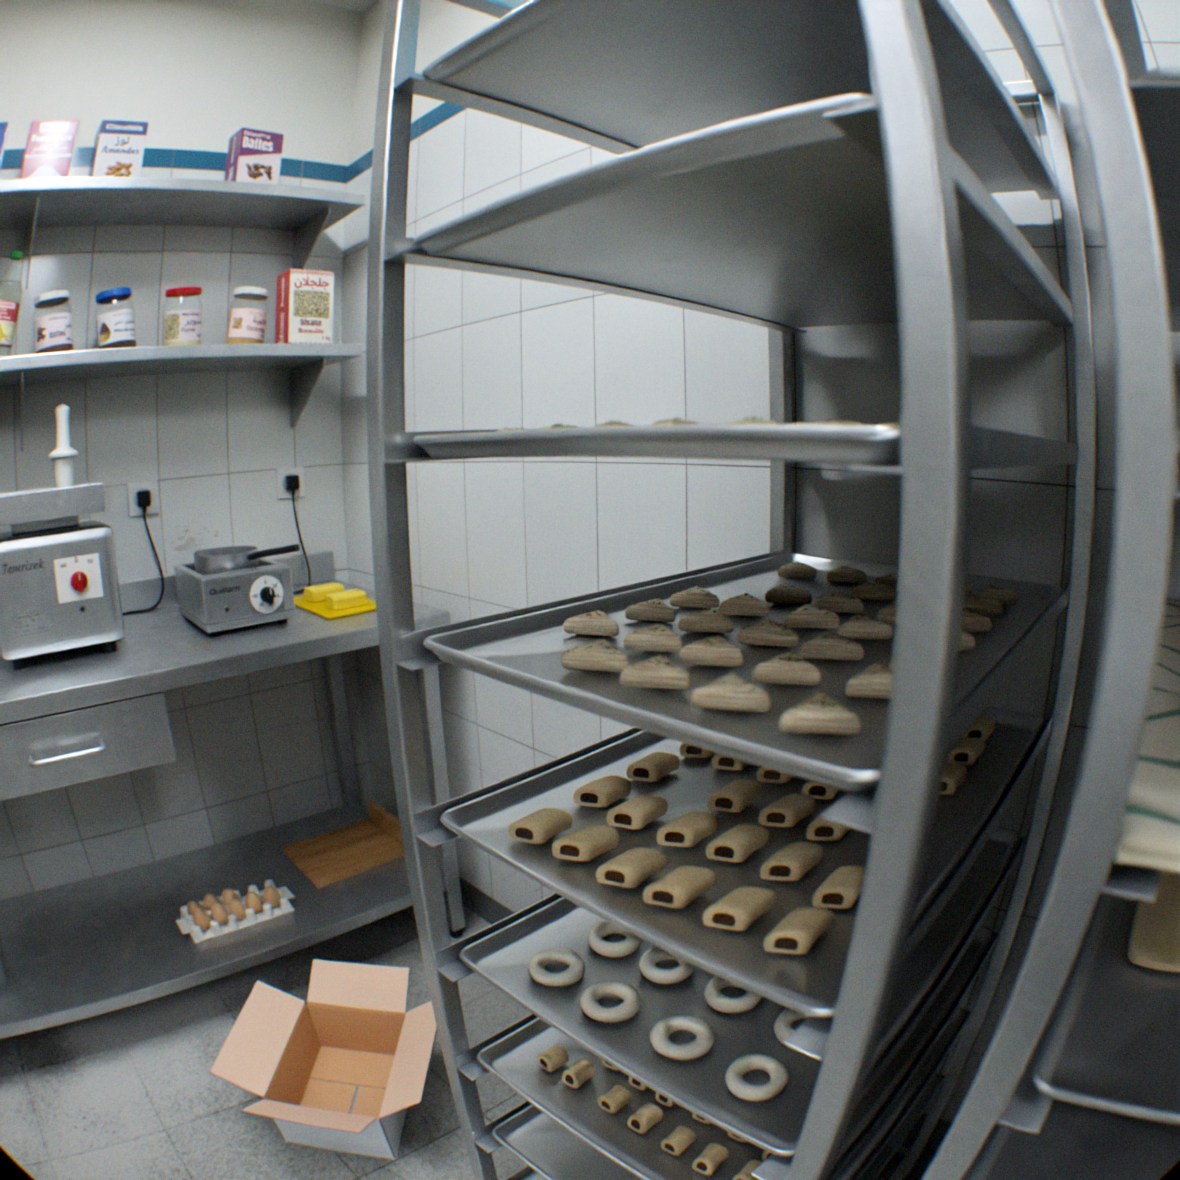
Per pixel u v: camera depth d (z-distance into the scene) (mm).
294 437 1884
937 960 616
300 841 1793
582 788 679
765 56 471
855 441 322
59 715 1008
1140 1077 249
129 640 1330
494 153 1396
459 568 1653
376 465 575
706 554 1172
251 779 1875
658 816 651
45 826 1414
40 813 1405
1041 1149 340
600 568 1342
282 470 1861
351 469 1969
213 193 1360
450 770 1814
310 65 1676
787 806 624
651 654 610
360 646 1451
